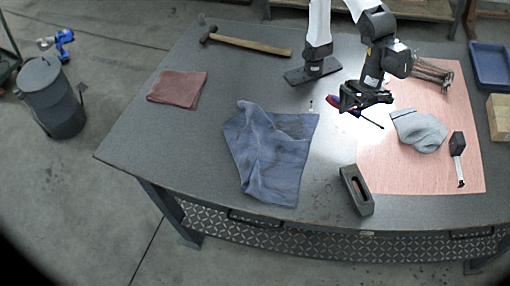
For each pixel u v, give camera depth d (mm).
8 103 1879
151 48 2619
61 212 1215
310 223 625
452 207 603
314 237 1024
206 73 1087
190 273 1056
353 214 637
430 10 2624
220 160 795
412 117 870
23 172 1376
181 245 1194
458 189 645
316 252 961
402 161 760
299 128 891
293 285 1020
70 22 2972
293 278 1055
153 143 832
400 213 620
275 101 991
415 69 1037
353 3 759
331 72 1093
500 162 685
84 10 3186
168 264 1084
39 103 1505
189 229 1085
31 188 1292
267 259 1153
